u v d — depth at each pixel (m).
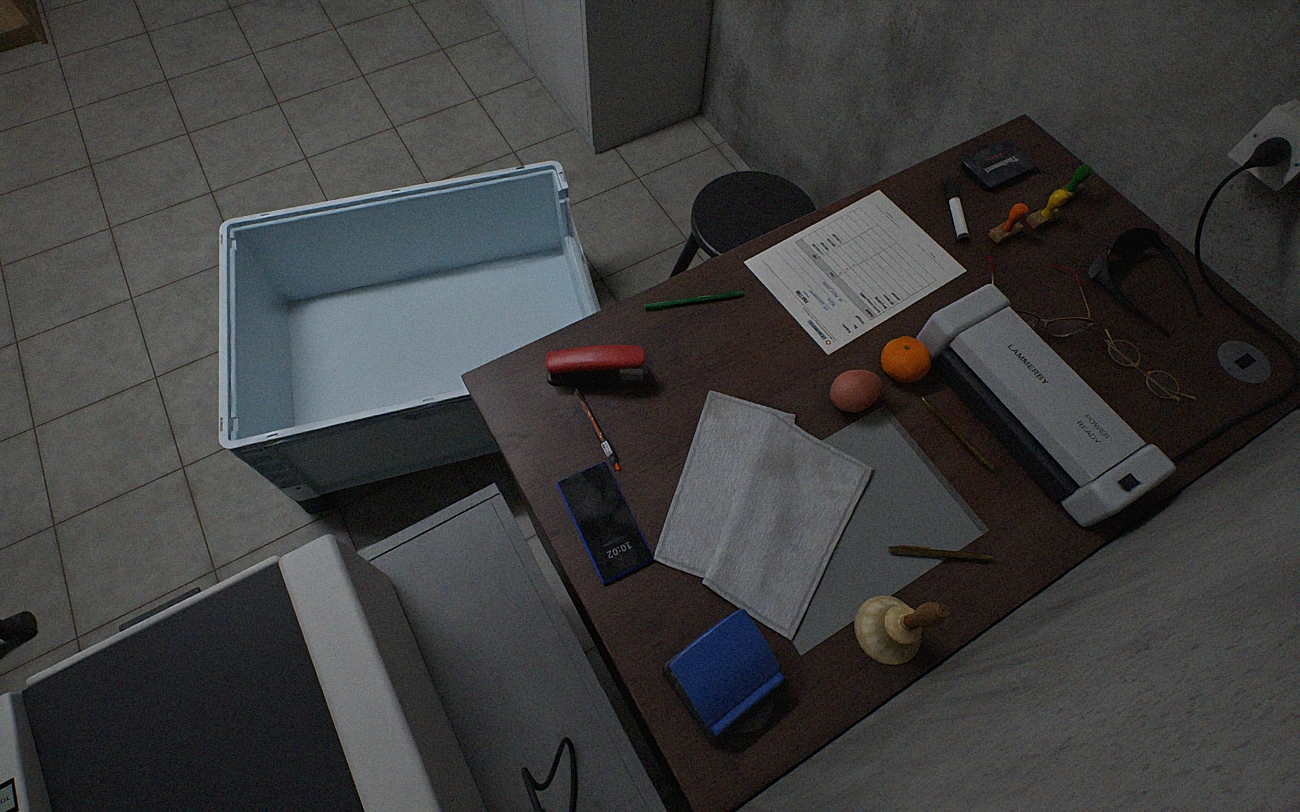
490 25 2.517
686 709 0.785
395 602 0.837
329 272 1.746
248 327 1.502
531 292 1.830
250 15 2.511
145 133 2.218
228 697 0.658
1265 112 0.967
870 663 0.814
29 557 1.578
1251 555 0.449
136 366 1.818
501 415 0.954
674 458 0.930
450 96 2.335
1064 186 1.162
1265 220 1.026
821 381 0.992
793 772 0.749
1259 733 0.241
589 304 1.660
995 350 0.931
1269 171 0.954
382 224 1.656
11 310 1.890
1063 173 1.200
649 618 0.831
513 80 2.380
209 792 0.628
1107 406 0.895
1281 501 0.535
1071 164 1.211
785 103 1.901
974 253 1.111
